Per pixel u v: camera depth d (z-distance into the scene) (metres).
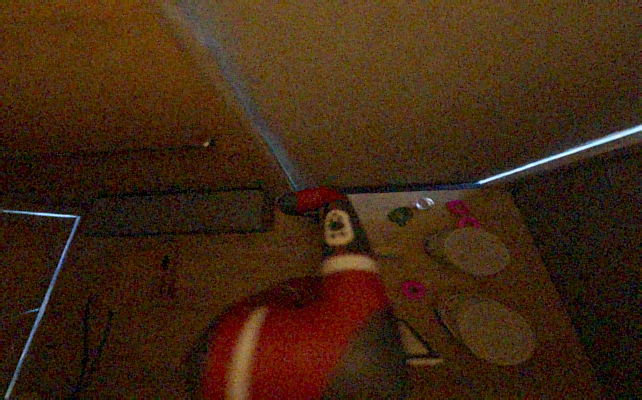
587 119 0.442
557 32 0.244
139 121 0.330
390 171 0.769
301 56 0.265
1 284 0.802
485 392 0.691
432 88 0.332
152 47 0.205
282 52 0.258
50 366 0.826
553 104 0.385
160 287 0.829
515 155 0.644
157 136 0.379
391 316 0.199
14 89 0.254
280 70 0.286
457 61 0.281
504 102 0.374
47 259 0.943
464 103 0.373
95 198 0.843
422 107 0.381
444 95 0.350
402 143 0.532
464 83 0.323
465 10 0.216
